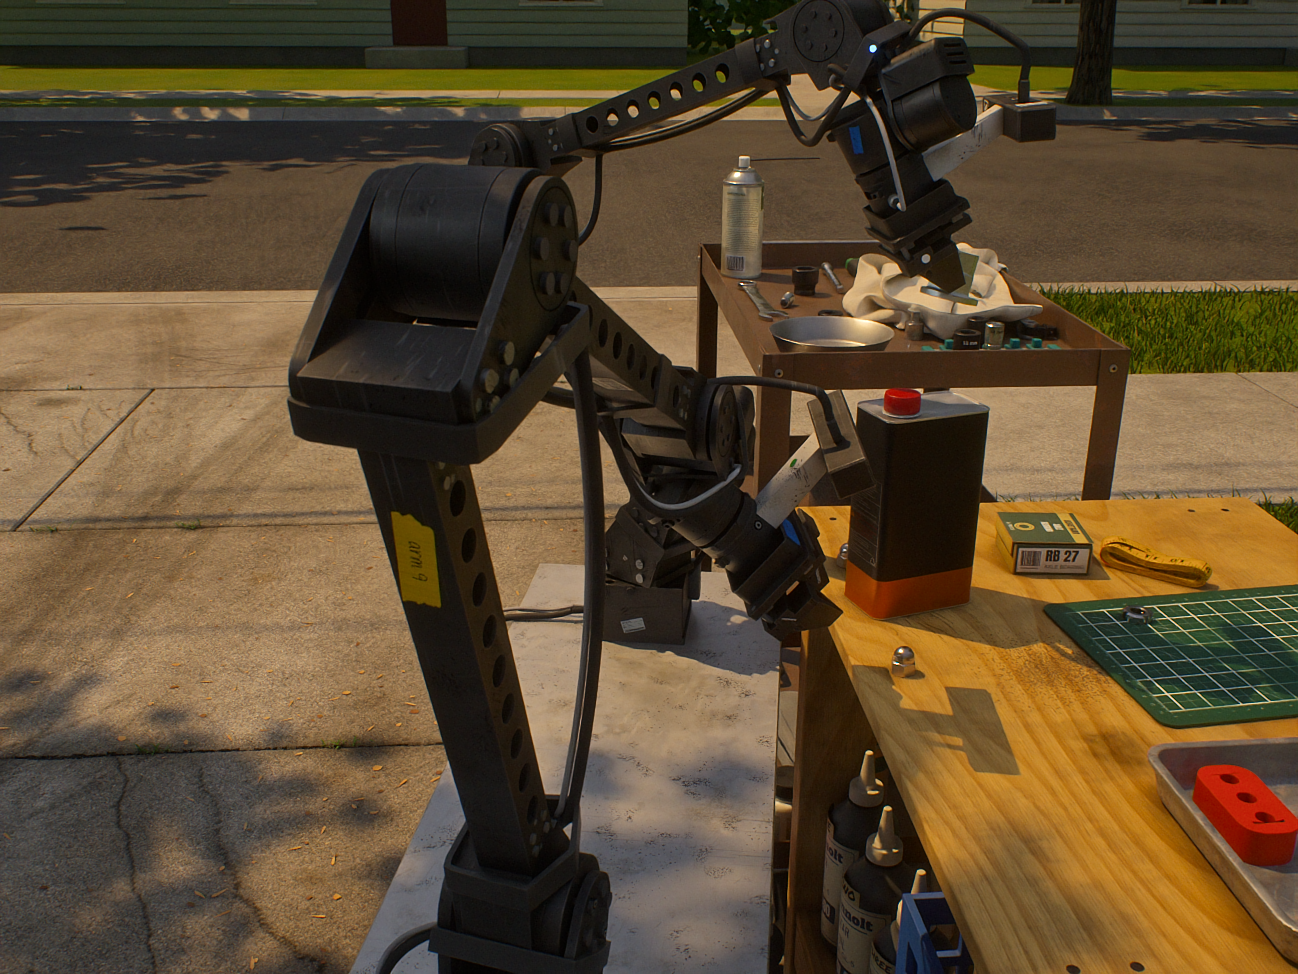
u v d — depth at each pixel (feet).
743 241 6.570
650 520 3.274
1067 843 2.889
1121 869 2.805
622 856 3.404
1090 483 5.045
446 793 3.666
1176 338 16.126
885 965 4.122
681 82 3.836
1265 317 17.105
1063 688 3.532
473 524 1.893
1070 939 2.597
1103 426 4.962
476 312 1.845
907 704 3.449
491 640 2.018
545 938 2.354
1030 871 2.797
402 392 1.661
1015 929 2.623
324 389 1.699
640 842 3.460
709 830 3.511
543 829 2.338
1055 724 3.359
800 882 5.153
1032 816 2.983
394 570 1.890
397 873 3.333
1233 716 3.382
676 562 4.497
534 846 2.306
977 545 4.441
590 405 2.031
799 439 7.275
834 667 4.808
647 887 3.287
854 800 4.762
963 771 3.154
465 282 1.799
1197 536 4.525
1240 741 3.074
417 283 1.825
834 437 3.171
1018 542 4.180
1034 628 3.864
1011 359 4.847
